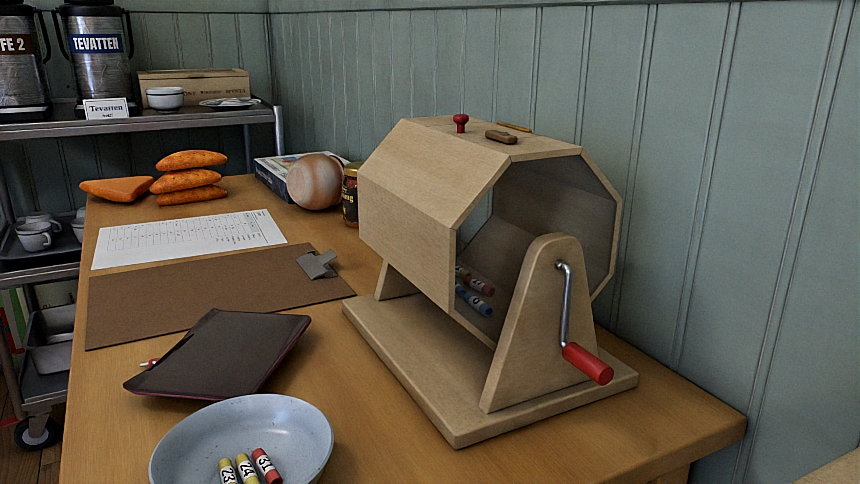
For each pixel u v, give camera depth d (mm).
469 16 913
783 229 518
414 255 571
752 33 517
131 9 1816
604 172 704
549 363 564
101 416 569
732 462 603
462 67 954
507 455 521
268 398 534
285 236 1044
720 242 577
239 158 2106
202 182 1217
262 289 831
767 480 570
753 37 516
